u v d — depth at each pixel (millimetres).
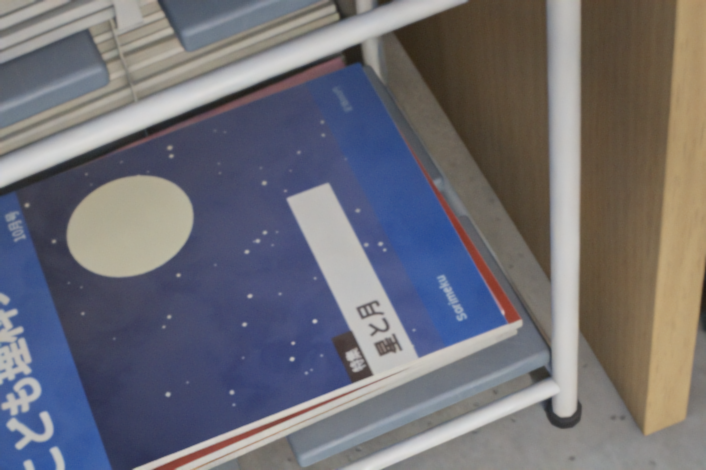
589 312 858
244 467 880
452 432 828
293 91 899
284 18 932
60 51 556
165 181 877
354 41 574
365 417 813
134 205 872
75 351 826
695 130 646
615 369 853
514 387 879
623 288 784
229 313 824
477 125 926
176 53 920
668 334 772
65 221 874
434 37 938
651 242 717
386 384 807
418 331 799
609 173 734
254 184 866
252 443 809
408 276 818
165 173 881
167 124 964
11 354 832
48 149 562
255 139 883
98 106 928
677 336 777
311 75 910
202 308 828
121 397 807
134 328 828
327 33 570
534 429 864
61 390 815
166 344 820
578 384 874
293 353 804
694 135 648
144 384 809
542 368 883
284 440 885
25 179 953
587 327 874
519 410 871
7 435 805
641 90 652
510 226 937
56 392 815
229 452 801
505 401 830
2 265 864
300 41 569
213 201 864
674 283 736
